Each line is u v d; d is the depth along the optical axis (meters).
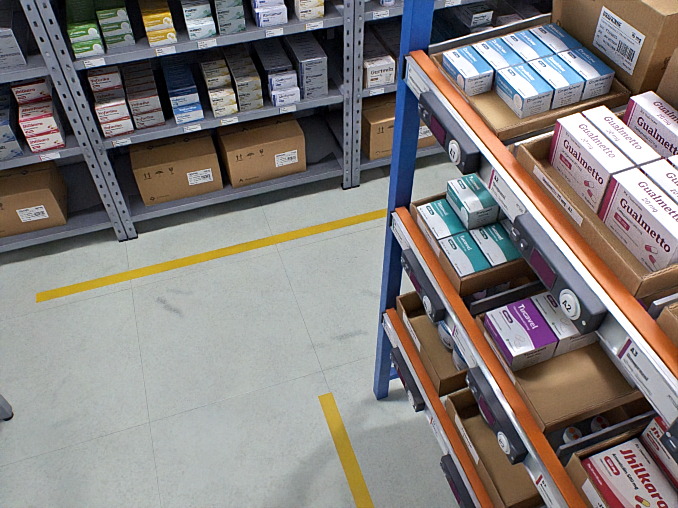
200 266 2.394
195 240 2.491
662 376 0.604
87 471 1.831
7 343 2.151
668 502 0.825
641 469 0.857
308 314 2.228
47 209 2.310
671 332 0.626
